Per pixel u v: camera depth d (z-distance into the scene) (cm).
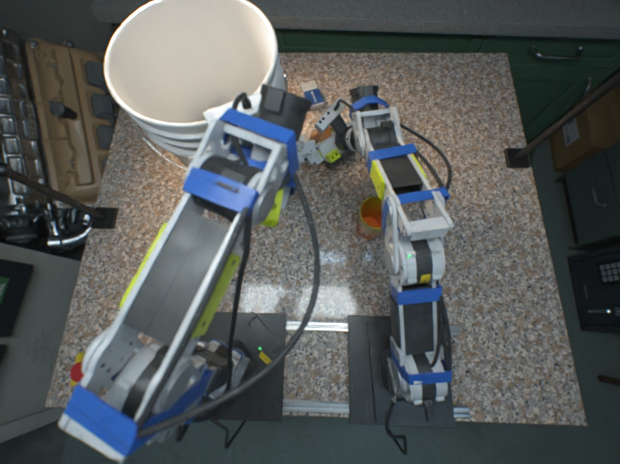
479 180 83.0
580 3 92.8
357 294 74.6
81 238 130.8
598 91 58.9
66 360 71.4
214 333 70.0
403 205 81.3
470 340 70.9
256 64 67.2
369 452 135.2
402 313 49.1
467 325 71.9
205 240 27.3
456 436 136.3
